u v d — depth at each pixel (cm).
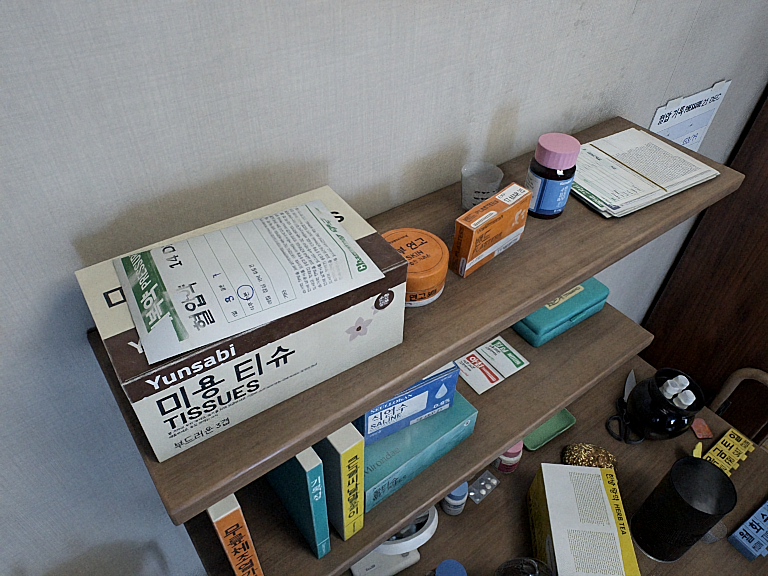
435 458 65.8
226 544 43.6
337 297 35.0
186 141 38.9
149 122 36.6
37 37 30.2
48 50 30.8
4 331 39.0
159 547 67.4
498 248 50.5
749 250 112.6
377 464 60.4
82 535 57.2
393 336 41.8
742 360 123.6
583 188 58.4
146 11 32.6
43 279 38.5
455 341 43.3
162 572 71.2
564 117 66.1
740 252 114.3
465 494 100.0
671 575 97.7
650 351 143.7
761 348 118.9
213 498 34.6
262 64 39.0
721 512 90.8
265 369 35.3
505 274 49.2
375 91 46.5
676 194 59.5
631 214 56.5
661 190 58.9
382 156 51.5
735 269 116.6
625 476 111.2
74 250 38.6
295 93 41.9
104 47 32.4
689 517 88.0
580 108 67.0
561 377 76.1
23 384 42.4
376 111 47.8
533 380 75.6
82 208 37.2
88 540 58.3
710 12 72.5
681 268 126.8
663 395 109.0
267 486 63.4
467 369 76.1
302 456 45.5
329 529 60.1
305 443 37.5
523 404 72.7
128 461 54.8
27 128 32.4
